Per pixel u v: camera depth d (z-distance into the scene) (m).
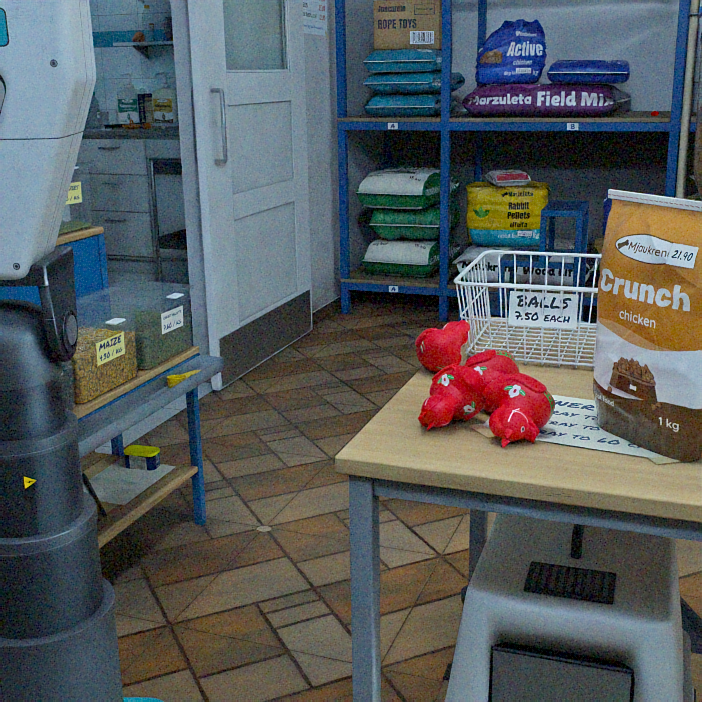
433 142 5.243
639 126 4.171
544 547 1.409
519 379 1.140
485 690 1.290
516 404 1.134
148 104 5.824
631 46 4.914
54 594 1.008
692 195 4.505
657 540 1.424
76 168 2.353
